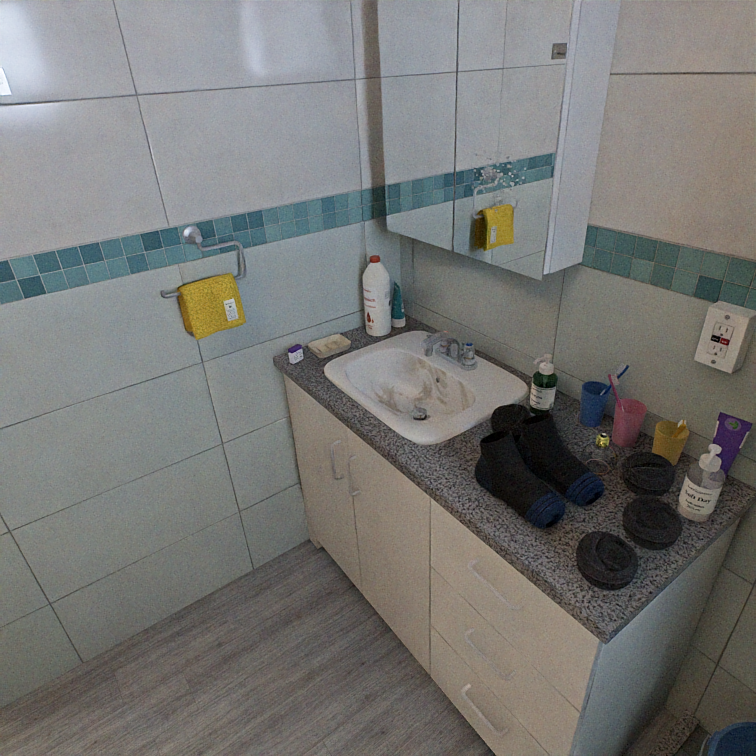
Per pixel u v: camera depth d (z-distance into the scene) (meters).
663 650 1.242
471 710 1.412
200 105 1.319
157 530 1.726
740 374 1.077
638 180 1.113
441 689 1.530
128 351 1.450
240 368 1.674
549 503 1.027
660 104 1.030
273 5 1.329
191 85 1.291
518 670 1.149
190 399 1.614
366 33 1.495
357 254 1.767
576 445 1.274
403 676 1.673
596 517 1.076
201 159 1.369
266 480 1.915
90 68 1.164
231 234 1.491
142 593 1.788
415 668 1.694
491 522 1.077
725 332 1.032
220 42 1.292
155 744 1.536
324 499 1.808
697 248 1.065
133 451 1.570
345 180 1.636
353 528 1.675
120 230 1.323
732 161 0.965
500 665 1.205
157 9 1.193
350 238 1.727
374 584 1.689
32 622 1.593
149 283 1.413
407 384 1.723
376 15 1.492
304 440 1.774
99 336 1.391
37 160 1.172
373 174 1.685
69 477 1.488
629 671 1.119
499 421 1.263
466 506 1.119
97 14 1.136
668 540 0.959
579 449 1.261
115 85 1.202
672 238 1.096
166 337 1.497
